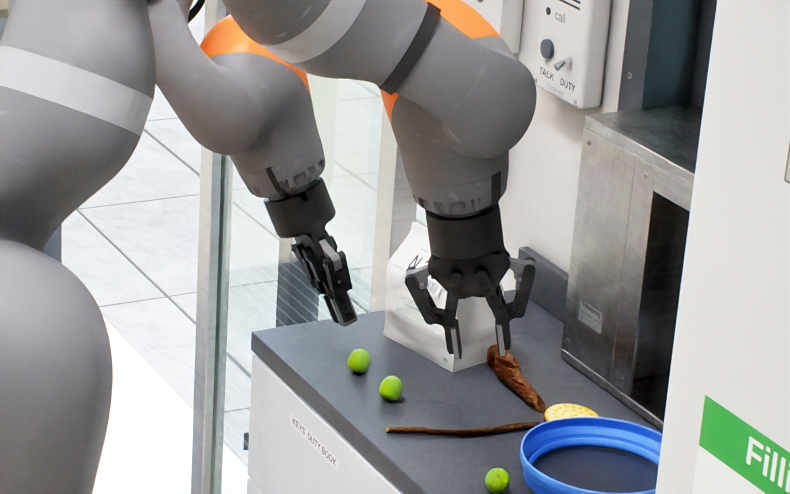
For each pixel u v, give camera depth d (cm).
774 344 126.2
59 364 169.3
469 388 247.2
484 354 254.0
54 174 173.5
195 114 232.4
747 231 127.0
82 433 172.9
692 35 247.7
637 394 245.2
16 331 168.0
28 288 170.3
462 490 223.8
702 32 247.4
